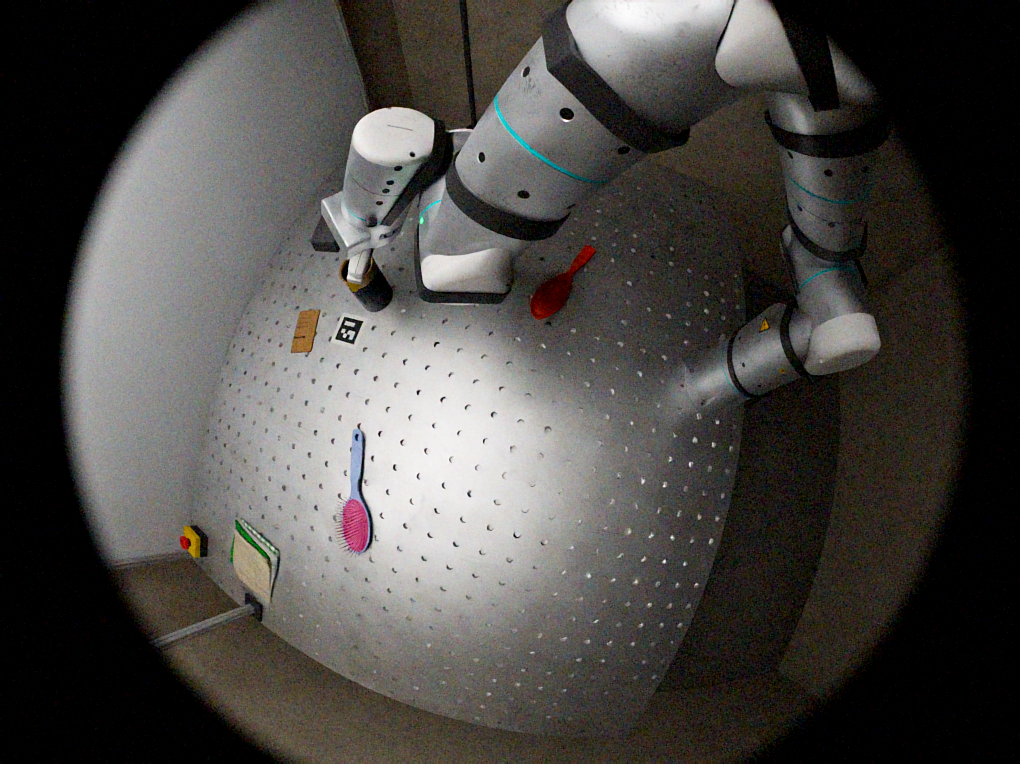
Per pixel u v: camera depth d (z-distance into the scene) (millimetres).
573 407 609
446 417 602
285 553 507
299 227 749
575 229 726
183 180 311
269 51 306
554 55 97
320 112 614
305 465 567
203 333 534
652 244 720
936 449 543
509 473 574
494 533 543
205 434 572
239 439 575
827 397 1470
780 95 105
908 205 540
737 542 1256
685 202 774
